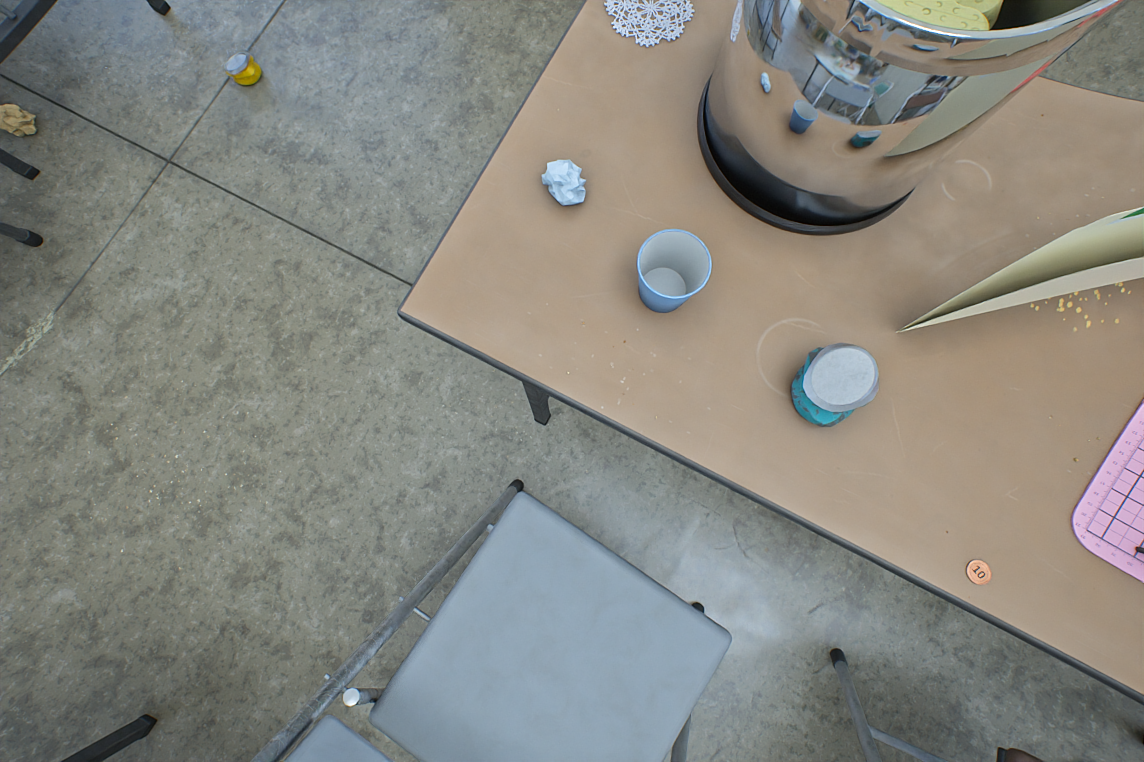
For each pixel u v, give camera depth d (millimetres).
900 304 702
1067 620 633
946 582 640
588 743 841
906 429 673
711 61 768
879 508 655
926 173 633
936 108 499
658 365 688
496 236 720
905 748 1082
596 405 678
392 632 849
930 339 694
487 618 874
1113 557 644
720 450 668
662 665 861
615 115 752
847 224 704
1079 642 629
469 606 878
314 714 696
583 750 839
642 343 693
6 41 1369
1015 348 692
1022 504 656
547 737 842
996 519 653
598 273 710
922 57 449
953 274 710
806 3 471
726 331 696
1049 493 659
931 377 685
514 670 860
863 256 714
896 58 457
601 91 759
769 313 700
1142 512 653
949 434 672
